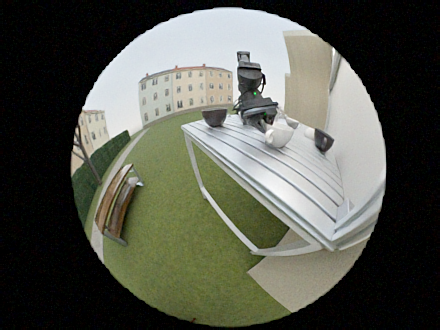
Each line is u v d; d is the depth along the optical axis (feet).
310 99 2.186
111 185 1.417
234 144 0.796
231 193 3.444
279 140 0.663
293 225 0.359
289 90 7.548
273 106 0.591
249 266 1.354
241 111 0.651
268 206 0.502
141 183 3.559
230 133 1.024
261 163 0.600
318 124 2.532
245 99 0.664
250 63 0.357
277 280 0.316
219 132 1.064
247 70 0.401
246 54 0.670
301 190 0.397
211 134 1.025
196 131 1.166
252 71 0.399
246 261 1.505
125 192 2.326
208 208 2.951
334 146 0.814
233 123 1.429
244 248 1.858
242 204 3.062
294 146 0.829
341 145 0.493
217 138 0.944
